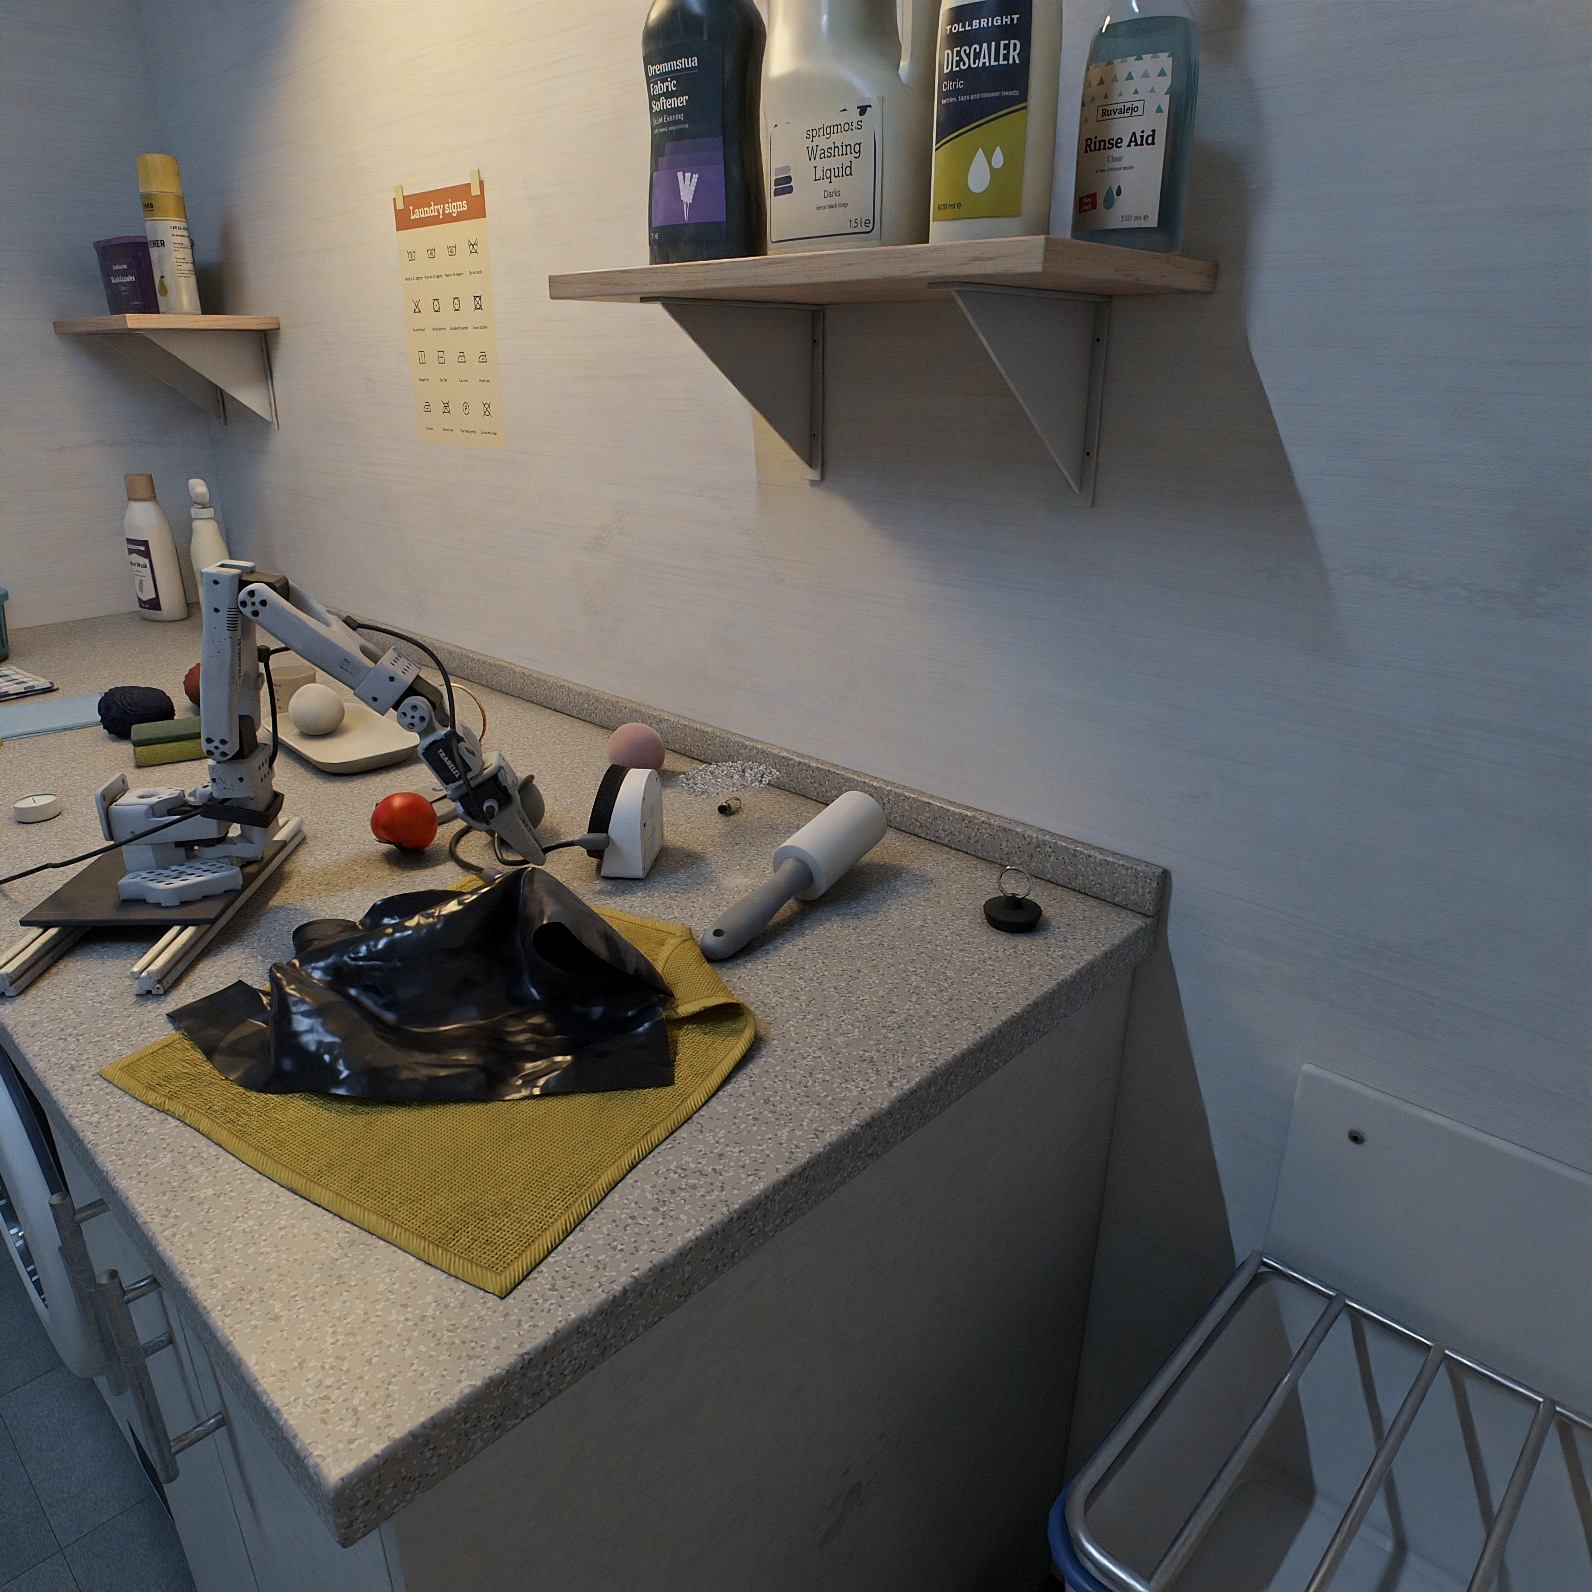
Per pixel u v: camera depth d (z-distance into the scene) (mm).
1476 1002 759
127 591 1966
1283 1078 875
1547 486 653
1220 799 850
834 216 781
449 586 1552
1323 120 681
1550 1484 786
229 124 1646
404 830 977
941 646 995
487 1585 544
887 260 670
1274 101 697
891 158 746
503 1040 726
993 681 966
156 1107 662
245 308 1765
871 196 758
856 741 1096
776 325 960
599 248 1162
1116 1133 1003
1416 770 747
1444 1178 793
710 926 842
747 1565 727
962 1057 725
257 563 1995
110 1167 614
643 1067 695
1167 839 891
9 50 1646
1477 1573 649
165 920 835
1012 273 618
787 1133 648
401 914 817
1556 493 651
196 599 2054
